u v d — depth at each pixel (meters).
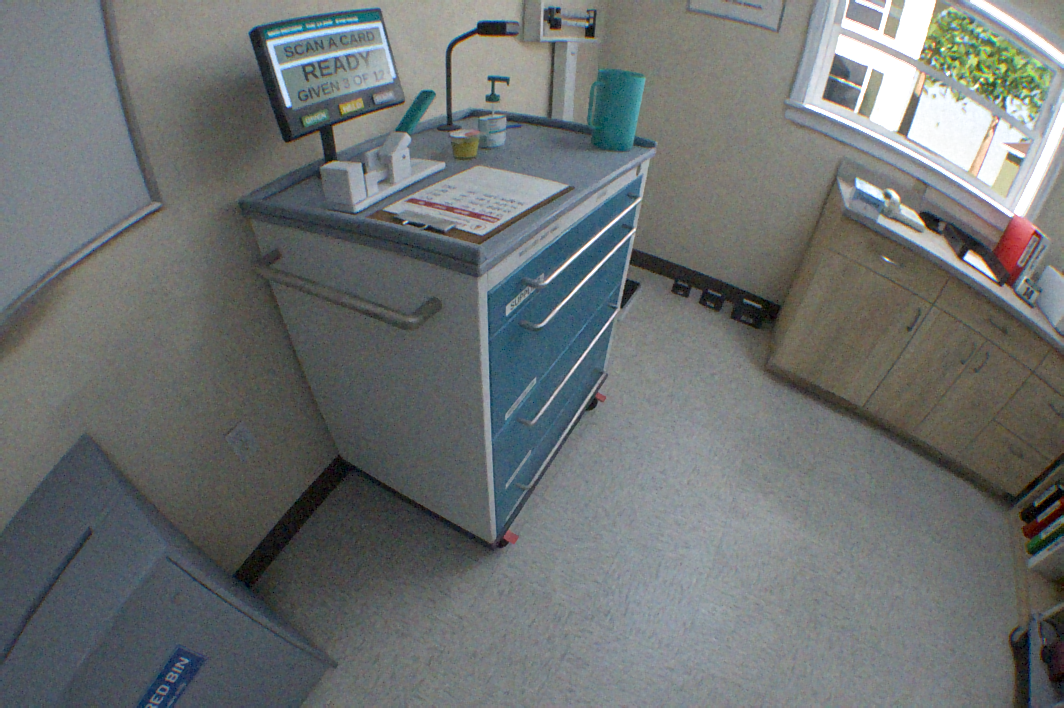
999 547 1.457
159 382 0.726
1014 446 1.391
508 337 0.762
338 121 0.652
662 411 1.795
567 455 1.627
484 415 0.813
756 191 1.863
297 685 0.939
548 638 1.224
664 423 1.755
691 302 2.318
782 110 1.511
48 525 0.454
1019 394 1.251
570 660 1.187
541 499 1.507
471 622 1.236
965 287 1.171
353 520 1.401
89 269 0.485
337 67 0.594
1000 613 1.250
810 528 1.495
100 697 0.391
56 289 0.437
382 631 1.191
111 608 0.408
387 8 0.720
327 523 1.385
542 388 1.058
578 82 1.666
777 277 2.126
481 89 1.189
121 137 0.414
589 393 1.411
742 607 1.304
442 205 0.669
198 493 0.927
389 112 0.944
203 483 0.934
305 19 0.491
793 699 1.116
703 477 1.607
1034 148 0.937
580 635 1.234
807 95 1.400
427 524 1.418
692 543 1.439
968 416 1.474
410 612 1.236
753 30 1.294
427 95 0.680
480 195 0.701
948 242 1.315
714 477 1.611
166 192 0.560
